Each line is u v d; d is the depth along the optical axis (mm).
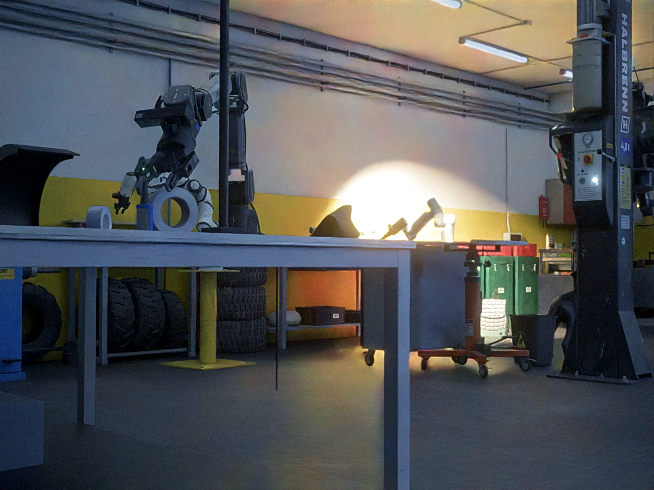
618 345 5762
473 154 11008
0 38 6667
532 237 11954
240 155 2279
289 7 8211
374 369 6361
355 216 9447
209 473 2192
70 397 4975
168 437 3827
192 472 2202
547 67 10657
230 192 2284
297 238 1721
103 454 2409
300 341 8695
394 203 9910
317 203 9042
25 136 6797
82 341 2905
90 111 7200
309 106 8982
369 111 9634
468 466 3289
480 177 11108
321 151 9095
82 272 2913
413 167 10160
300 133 8886
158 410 4538
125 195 6454
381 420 4263
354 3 8080
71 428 2791
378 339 6412
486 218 11187
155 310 6834
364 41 9447
